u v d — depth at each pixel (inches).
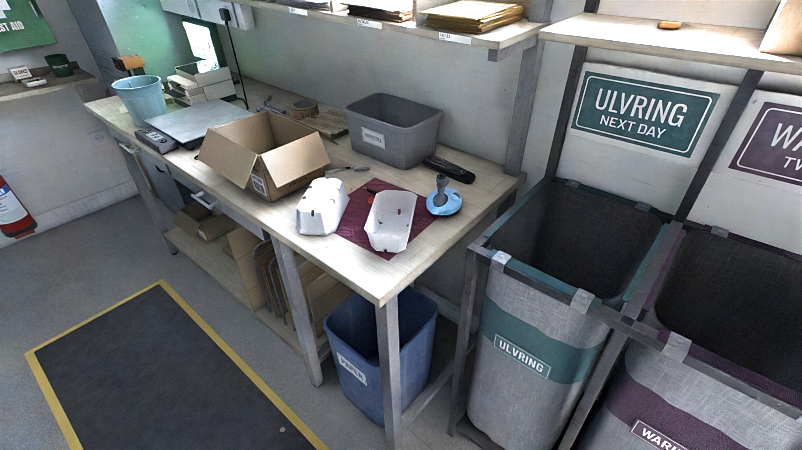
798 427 26.55
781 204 35.10
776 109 31.60
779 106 31.41
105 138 101.73
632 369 33.64
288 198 45.42
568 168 46.18
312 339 58.30
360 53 59.08
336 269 35.99
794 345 37.04
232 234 59.48
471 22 35.02
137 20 72.94
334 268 36.09
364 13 42.07
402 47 53.54
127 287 83.70
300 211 39.00
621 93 37.99
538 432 45.97
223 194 46.28
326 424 60.22
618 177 42.96
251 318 76.55
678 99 35.33
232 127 48.43
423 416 60.94
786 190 33.55
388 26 39.79
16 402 64.16
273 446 57.71
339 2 44.42
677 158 37.54
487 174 49.06
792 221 35.17
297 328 56.31
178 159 53.32
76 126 96.70
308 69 68.83
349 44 59.68
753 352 40.56
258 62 77.92
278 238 41.10
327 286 61.07
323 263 36.84
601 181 44.37
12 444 59.07
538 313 36.96
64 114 94.18
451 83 51.14
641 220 41.46
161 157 54.59
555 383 39.81
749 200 36.43
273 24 69.31
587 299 31.43
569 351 36.81
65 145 96.52
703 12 32.52
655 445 34.98
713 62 25.40
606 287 47.90
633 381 33.79
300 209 39.10
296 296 51.90
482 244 37.28
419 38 51.12
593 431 40.54
